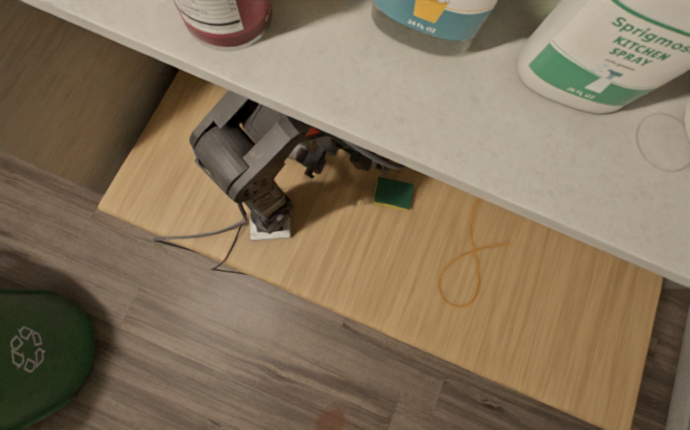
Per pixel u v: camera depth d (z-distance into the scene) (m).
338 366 1.602
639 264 0.317
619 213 0.310
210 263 1.648
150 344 1.562
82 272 1.599
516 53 0.334
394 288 0.783
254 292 1.638
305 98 0.309
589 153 0.319
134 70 0.767
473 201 0.837
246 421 1.531
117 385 1.521
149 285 1.610
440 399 1.607
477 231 0.823
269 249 0.780
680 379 1.681
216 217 0.785
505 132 0.317
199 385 1.545
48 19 0.551
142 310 1.587
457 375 1.633
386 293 0.780
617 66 0.263
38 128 0.610
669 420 1.653
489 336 0.778
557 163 0.315
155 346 1.562
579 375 0.776
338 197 0.814
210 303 1.614
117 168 0.845
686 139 0.330
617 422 0.763
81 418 1.487
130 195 0.780
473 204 0.835
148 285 1.609
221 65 0.310
